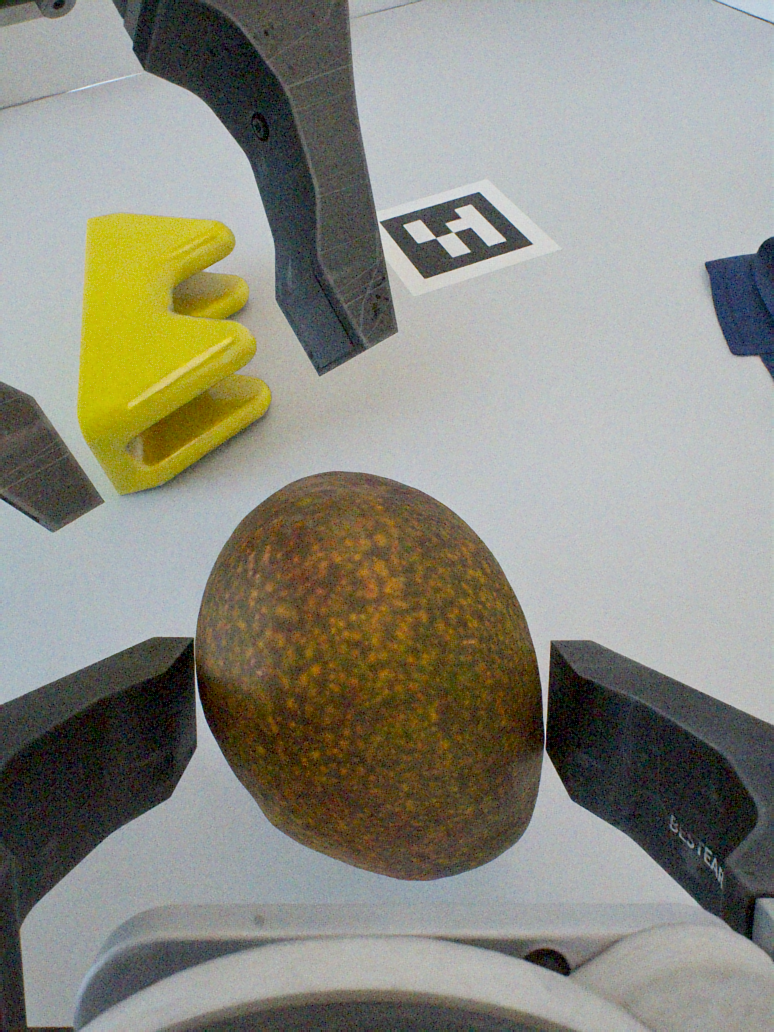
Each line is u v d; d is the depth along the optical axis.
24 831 0.097
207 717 0.132
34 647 0.274
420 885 0.210
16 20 0.141
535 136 0.494
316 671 0.113
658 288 0.376
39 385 0.373
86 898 0.217
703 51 0.555
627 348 0.349
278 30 0.130
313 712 0.114
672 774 0.107
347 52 0.136
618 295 0.375
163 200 0.486
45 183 0.519
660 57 0.556
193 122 0.561
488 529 0.289
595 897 0.204
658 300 0.370
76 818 0.109
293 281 0.143
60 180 0.519
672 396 0.326
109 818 0.117
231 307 0.384
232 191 0.485
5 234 0.477
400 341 0.368
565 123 0.502
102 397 0.283
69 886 0.219
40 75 0.609
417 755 0.117
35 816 0.100
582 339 0.356
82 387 0.288
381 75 0.584
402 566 0.119
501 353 0.355
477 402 0.335
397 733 0.115
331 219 0.133
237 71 0.135
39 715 0.106
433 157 0.489
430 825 0.125
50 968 0.206
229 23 0.126
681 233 0.405
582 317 0.367
